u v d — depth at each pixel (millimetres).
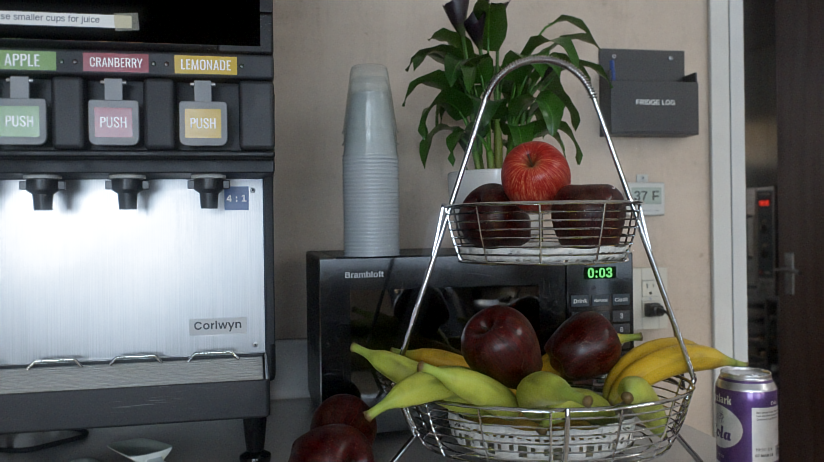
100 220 918
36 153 775
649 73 1468
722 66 1490
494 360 808
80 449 1027
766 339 4747
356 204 1044
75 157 786
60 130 775
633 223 1465
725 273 1492
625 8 1462
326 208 1347
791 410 2760
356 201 1044
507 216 922
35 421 742
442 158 1389
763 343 4802
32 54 768
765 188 4604
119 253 922
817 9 2602
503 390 815
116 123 786
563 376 971
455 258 1056
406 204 1376
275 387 1309
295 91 1336
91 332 916
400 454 915
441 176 1389
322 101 1345
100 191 918
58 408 746
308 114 1340
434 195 1386
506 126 1168
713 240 1488
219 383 777
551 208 875
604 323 954
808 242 2661
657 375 920
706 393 1497
